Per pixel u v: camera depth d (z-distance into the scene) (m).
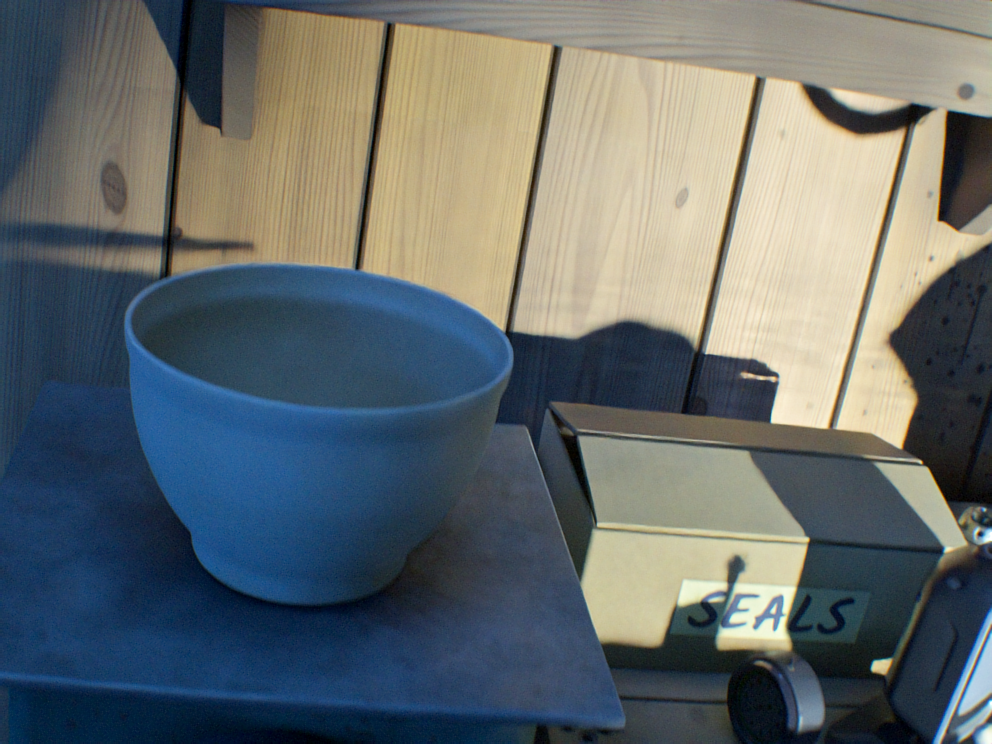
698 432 0.937
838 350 1.137
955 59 0.811
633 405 1.139
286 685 0.512
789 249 1.095
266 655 0.528
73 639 0.515
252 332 0.633
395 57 0.999
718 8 0.784
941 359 1.152
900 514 0.878
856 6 0.792
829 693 0.873
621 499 0.842
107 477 0.639
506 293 1.085
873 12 0.795
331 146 1.021
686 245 1.086
